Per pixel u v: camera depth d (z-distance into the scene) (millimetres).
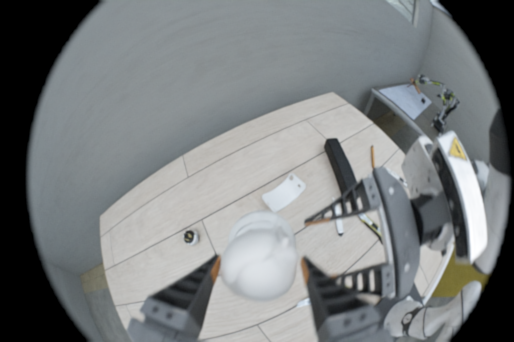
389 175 124
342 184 536
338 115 789
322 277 88
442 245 71
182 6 240
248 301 395
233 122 880
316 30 570
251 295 91
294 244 175
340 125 747
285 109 829
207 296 79
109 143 473
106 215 560
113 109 388
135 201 599
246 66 630
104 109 349
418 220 91
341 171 540
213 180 628
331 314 67
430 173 100
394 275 89
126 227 528
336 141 612
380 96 1073
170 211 568
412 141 1721
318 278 87
